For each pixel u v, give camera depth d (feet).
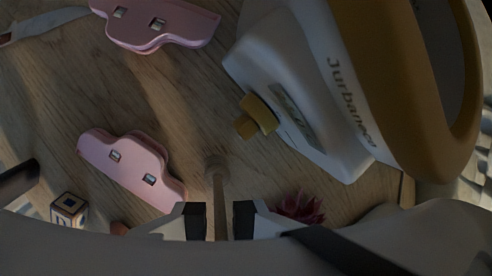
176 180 0.573
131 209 0.630
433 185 0.417
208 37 0.421
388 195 0.557
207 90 0.506
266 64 0.180
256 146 0.540
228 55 0.299
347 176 0.188
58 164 0.604
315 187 0.565
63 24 0.463
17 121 0.569
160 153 0.559
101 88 0.520
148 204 0.618
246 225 0.252
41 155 0.601
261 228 0.235
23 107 0.551
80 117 0.549
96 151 0.520
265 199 0.586
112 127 0.552
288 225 0.198
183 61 0.488
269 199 0.586
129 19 0.405
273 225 0.214
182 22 0.411
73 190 0.630
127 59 0.493
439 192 0.375
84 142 0.515
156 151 0.502
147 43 0.414
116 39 0.411
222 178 0.481
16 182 0.488
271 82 0.212
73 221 0.537
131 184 0.548
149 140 0.535
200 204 0.292
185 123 0.535
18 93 0.537
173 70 0.496
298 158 0.541
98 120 0.548
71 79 0.516
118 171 0.536
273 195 0.581
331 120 0.166
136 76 0.506
